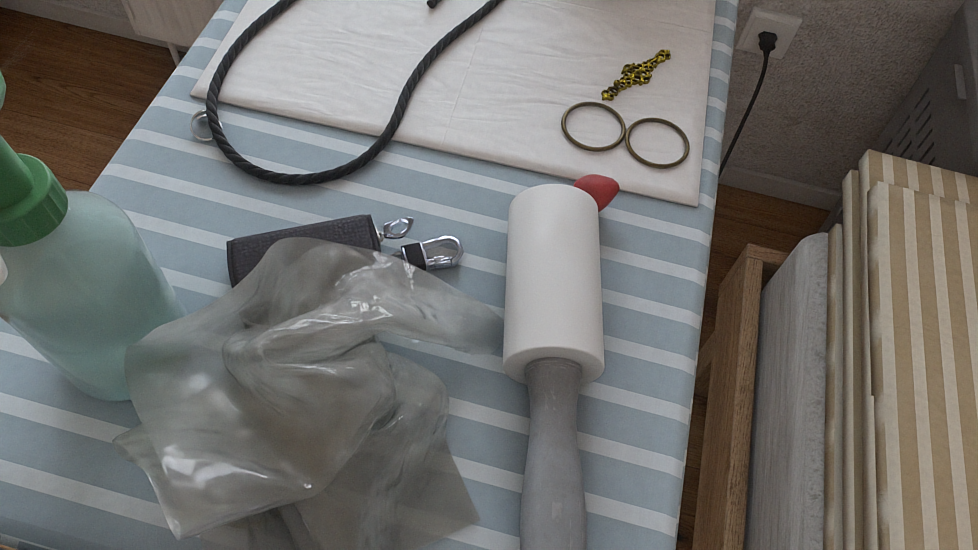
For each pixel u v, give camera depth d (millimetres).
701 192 472
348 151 465
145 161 448
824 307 890
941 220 807
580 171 470
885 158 882
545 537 316
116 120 1582
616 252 442
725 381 1017
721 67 536
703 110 508
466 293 418
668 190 467
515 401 386
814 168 1539
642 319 419
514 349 358
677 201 463
